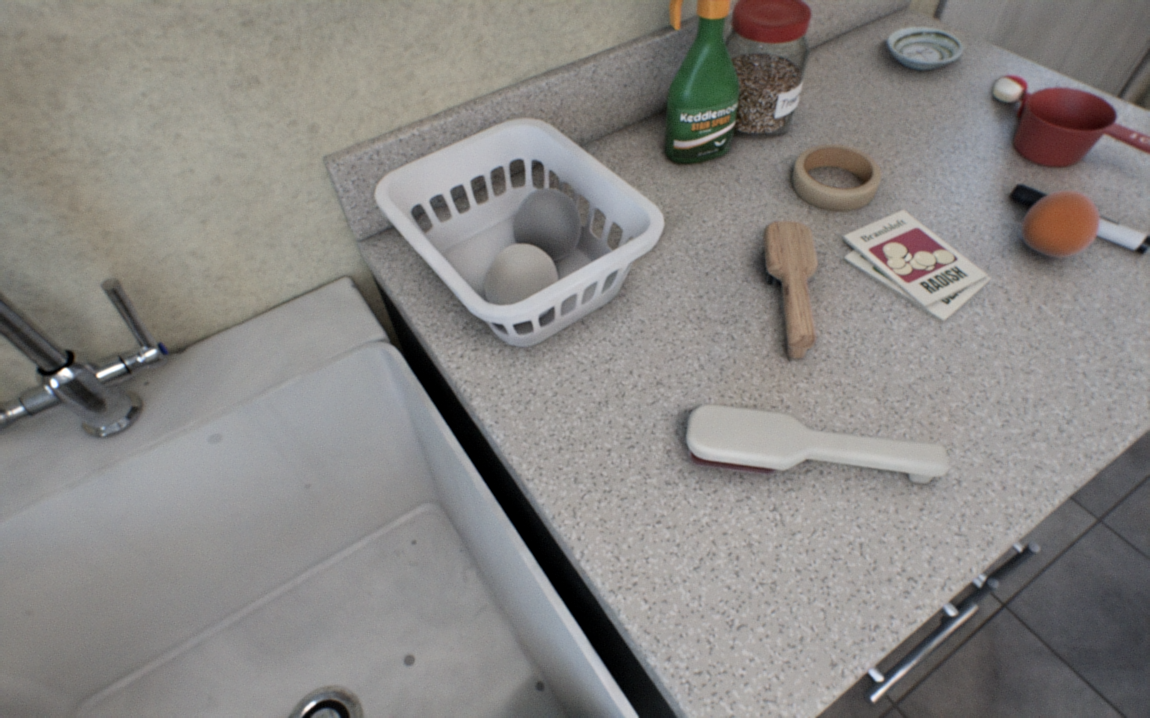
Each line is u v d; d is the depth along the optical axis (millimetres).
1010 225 711
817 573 492
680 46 804
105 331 653
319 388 695
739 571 495
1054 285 657
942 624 589
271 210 668
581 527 520
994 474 536
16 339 546
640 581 493
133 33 513
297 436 718
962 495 526
